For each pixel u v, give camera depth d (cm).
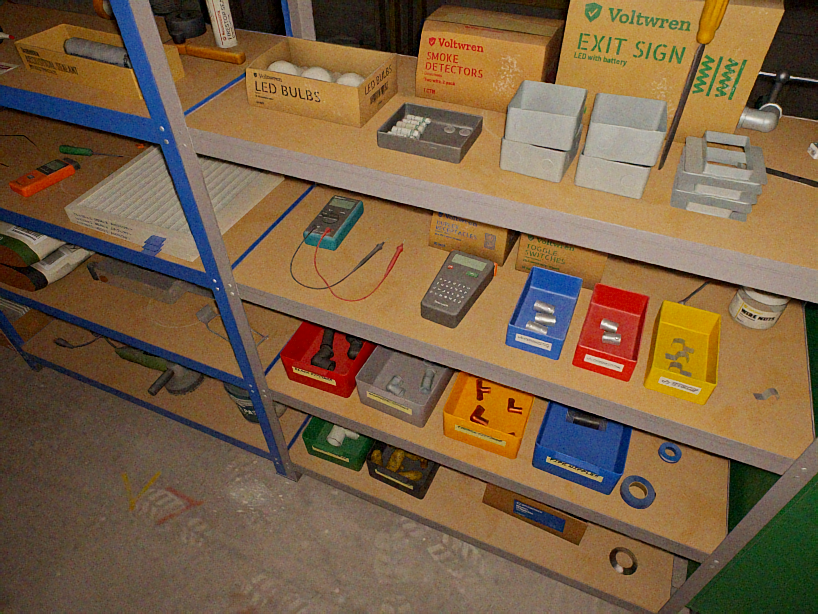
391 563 172.9
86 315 177.4
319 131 100.1
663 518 129.0
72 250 186.1
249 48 128.1
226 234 141.1
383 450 186.1
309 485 191.5
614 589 155.7
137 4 87.6
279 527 181.3
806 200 83.5
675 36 85.7
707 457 139.9
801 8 308.9
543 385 108.5
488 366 111.4
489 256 130.4
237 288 129.4
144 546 177.4
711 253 76.5
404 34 395.2
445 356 114.8
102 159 167.6
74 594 167.5
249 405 183.8
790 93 337.0
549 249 122.5
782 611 132.4
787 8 311.3
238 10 391.7
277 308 128.1
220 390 205.4
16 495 190.0
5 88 115.4
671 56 87.7
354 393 154.9
